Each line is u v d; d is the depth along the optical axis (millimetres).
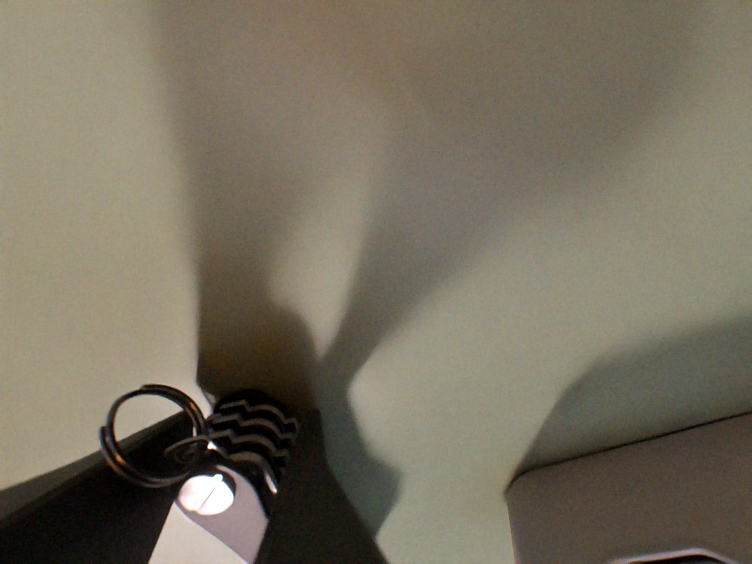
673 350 92
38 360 83
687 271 84
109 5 60
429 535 113
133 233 74
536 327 88
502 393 94
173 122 67
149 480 55
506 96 69
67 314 80
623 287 85
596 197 77
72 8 60
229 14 62
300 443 65
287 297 81
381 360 89
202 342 84
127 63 63
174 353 85
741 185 77
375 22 63
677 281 85
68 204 71
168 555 110
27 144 67
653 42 67
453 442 100
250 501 70
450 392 93
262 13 62
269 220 75
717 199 78
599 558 77
